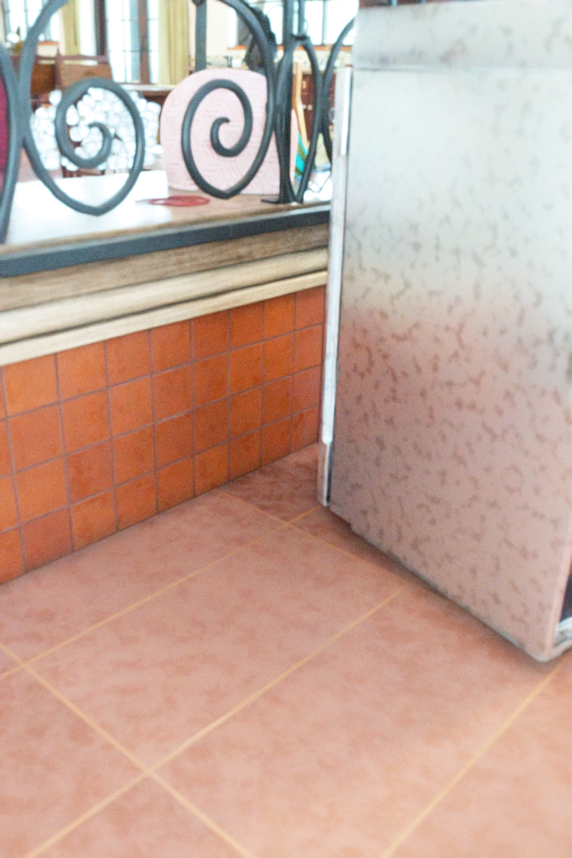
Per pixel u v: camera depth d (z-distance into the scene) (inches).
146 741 44.99
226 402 70.27
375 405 58.68
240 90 58.20
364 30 52.36
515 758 44.59
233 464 73.39
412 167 50.65
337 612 56.36
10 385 53.88
